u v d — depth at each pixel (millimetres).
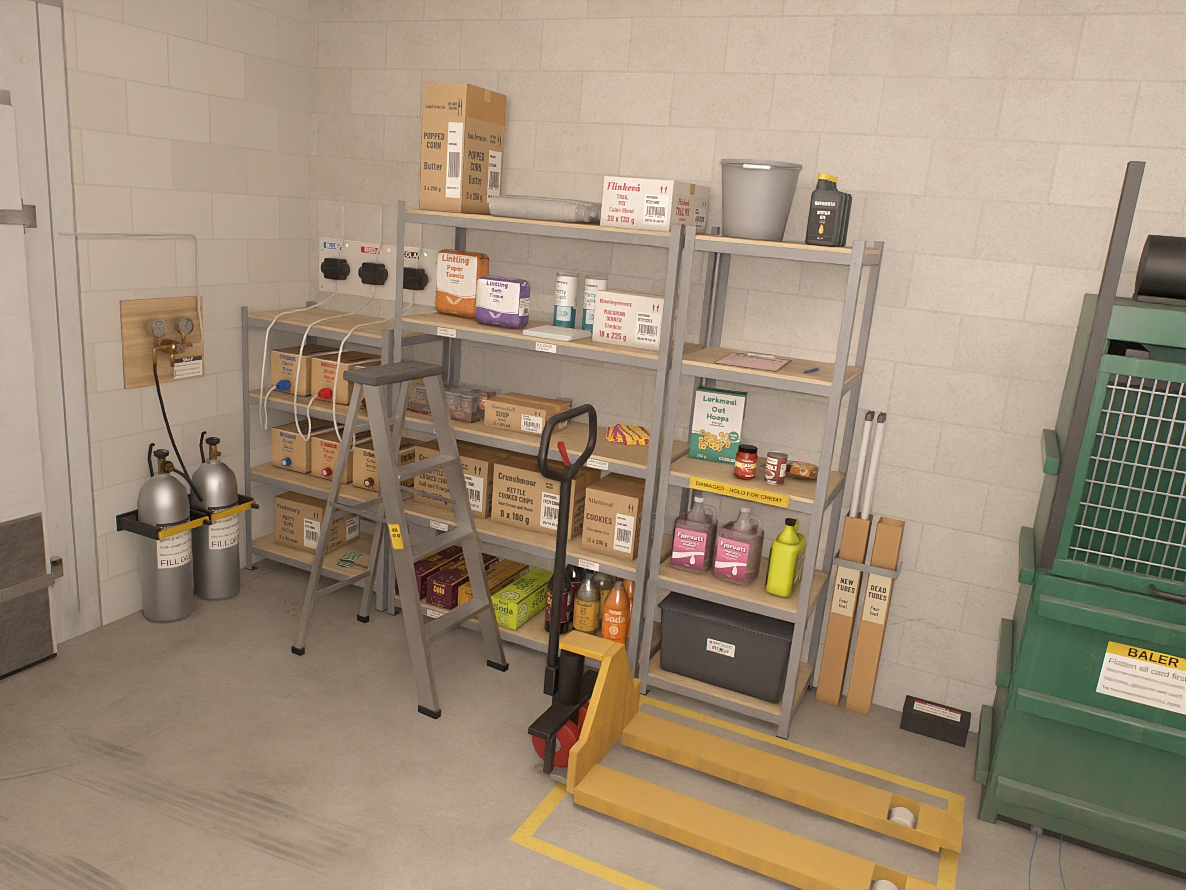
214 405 4091
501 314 3637
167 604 3798
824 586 3539
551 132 3763
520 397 3838
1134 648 2633
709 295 3568
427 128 3569
